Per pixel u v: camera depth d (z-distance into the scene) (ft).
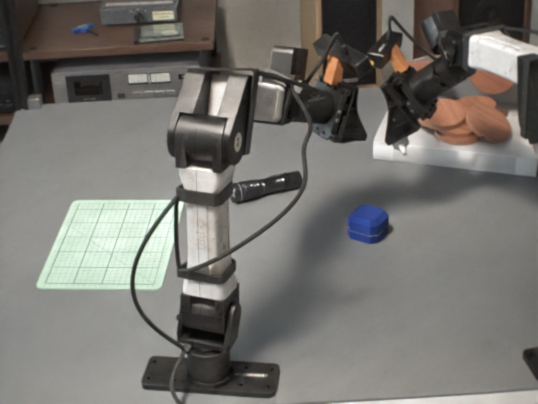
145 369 5.130
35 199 6.719
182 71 9.803
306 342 5.325
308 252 6.052
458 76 5.754
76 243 6.218
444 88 5.834
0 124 9.999
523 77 4.874
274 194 6.650
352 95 5.666
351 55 5.549
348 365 5.150
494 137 6.787
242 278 5.849
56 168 7.078
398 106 5.875
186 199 4.659
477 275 5.776
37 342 5.402
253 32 11.389
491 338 5.281
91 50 9.638
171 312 5.595
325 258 5.990
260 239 6.194
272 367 5.108
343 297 5.652
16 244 6.250
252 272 5.897
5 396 5.029
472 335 5.311
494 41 5.257
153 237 6.244
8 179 6.971
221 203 4.637
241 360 5.219
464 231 6.178
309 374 5.103
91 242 6.221
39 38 9.930
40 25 10.248
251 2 11.213
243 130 4.619
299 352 5.256
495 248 6.004
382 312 5.519
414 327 5.393
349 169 6.897
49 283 5.859
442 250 6.011
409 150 6.885
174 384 5.023
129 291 5.780
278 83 5.212
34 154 7.275
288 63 5.424
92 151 7.275
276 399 4.952
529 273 5.768
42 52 9.634
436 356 5.178
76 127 7.622
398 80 5.867
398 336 5.334
